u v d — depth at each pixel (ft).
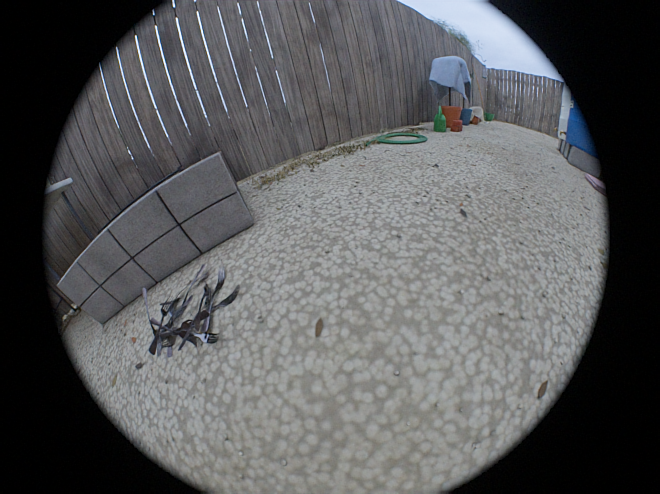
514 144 3.229
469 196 1.576
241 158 3.513
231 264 1.565
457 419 0.375
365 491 0.214
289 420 0.551
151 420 0.396
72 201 1.202
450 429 0.351
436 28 3.736
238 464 0.329
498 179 1.768
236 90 2.659
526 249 0.880
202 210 1.630
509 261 0.881
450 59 3.410
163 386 0.639
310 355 0.820
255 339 0.939
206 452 0.346
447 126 5.530
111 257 1.060
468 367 0.545
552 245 0.769
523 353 0.435
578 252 0.552
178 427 0.428
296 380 0.719
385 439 0.415
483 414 0.331
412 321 0.840
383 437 0.425
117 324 1.086
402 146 3.625
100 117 1.095
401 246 1.294
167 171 2.654
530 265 0.773
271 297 1.180
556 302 0.483
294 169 3.629
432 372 0.600
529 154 2.480
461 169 2.177
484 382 0.449
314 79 3.381
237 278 1.398
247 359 0.837
